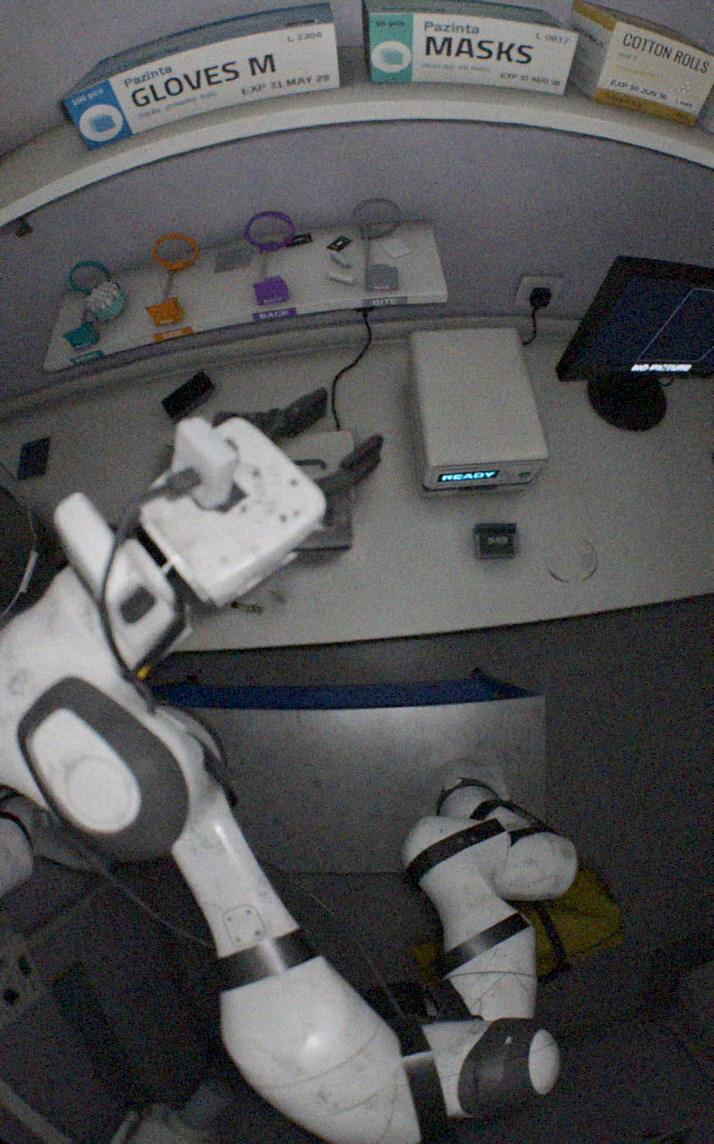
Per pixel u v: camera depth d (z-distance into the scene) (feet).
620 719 5.123
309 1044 0.522
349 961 4.538
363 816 2.803
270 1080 0.453
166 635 0.815
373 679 5.312
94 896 3.425
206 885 0.898
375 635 2.536
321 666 5.352
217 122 0.823
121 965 3.348
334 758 2.888
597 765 5.019
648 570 2.568
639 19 0.569
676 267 1.508
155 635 0.812
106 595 0.628
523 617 2.536
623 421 2.721
